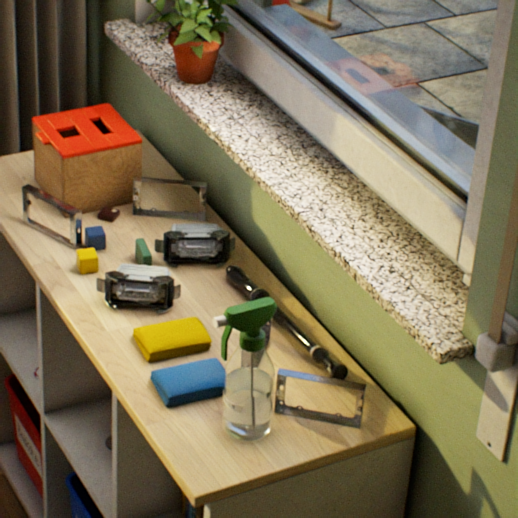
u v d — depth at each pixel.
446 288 2.104
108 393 2.733
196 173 2.709
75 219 2.473
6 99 2.939
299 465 2.073
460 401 2.058
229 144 2.430
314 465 2.088
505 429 1.962
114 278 2.336
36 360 2.813
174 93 2.582
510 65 1.784
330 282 2.329
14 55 2.877
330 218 2.249
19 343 2.856
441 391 2.098
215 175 2.634
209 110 2.528
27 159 2.758
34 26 2.866
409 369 2.166
